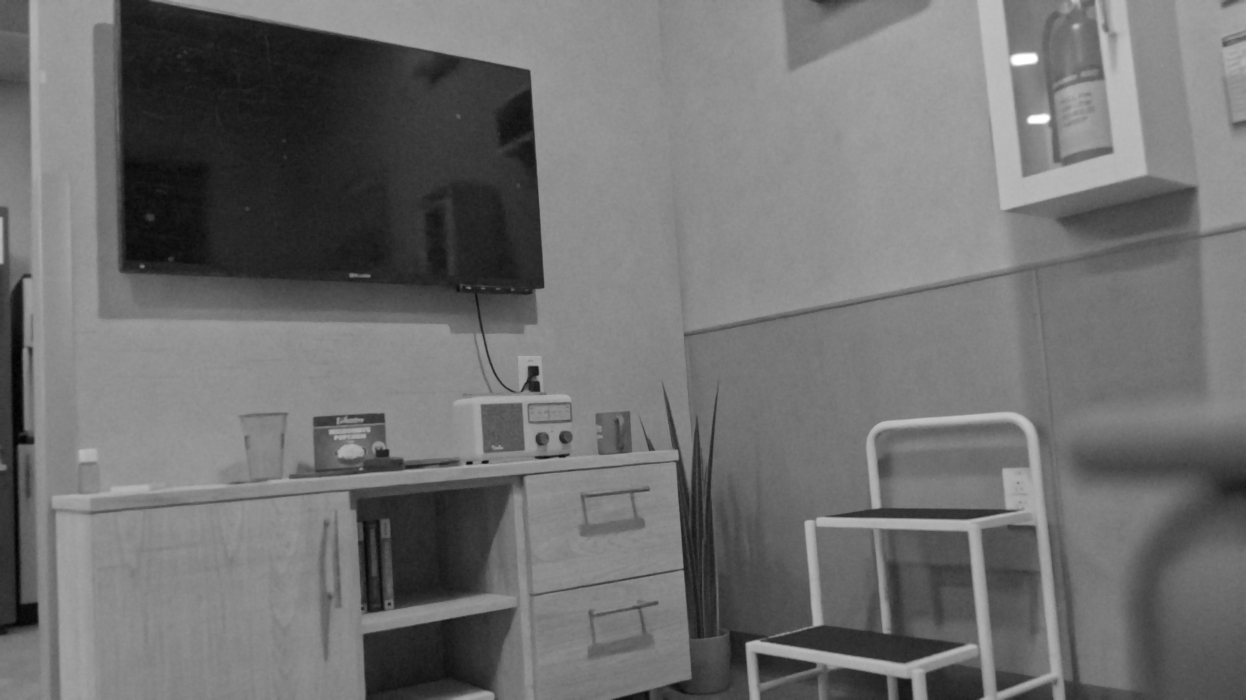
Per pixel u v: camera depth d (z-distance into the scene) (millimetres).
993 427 2080
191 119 2039
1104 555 1893
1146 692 332
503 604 2012
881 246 2309
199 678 1629
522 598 2026
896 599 2276
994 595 2078
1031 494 2007
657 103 2907
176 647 1614
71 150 1968
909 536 2248
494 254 2433
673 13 2897
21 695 2975
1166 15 1761
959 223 2144
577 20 2766
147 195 1972
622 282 2754
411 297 2371
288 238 2132
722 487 2737
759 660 2621
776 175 2573
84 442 1923
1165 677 324
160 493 1625
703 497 2509
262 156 2119
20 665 3470
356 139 2251
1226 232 1720
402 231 2293
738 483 2687
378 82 2300
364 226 2239
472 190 2416
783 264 2554
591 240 2707
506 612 2066
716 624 2539
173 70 2029
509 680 2057
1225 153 1721
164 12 2031
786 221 2546
